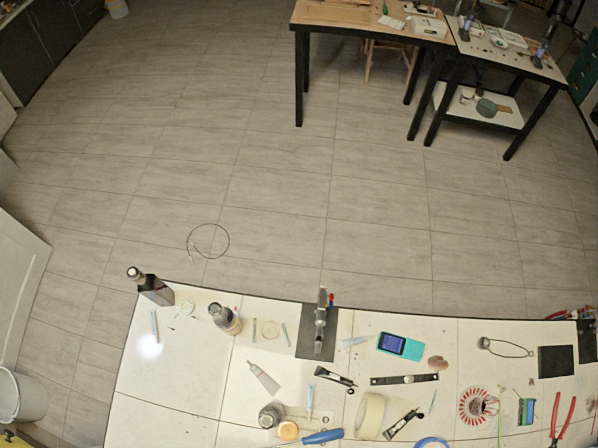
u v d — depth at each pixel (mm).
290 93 2387
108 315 1577
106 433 666
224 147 2127
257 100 2351
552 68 1443
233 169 2037
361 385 744
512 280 1653
